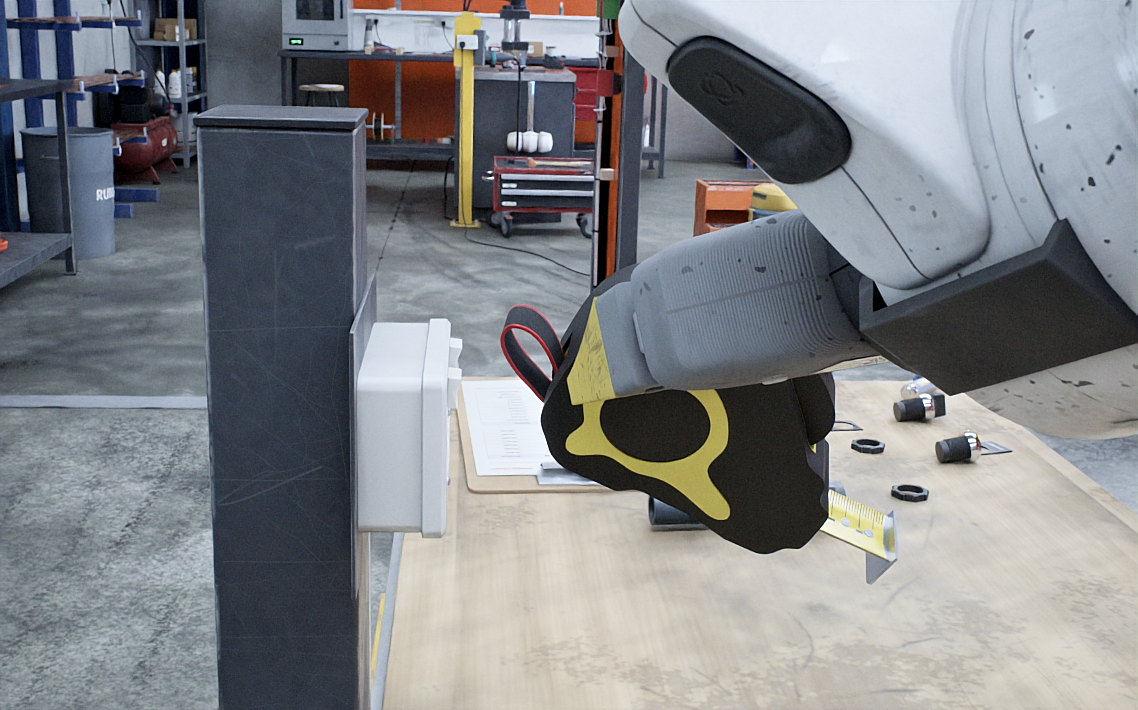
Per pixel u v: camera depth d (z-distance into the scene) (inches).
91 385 179.23
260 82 455.99
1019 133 7.48
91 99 360.07
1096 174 7.12
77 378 182.26
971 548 40.61
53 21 276.46
